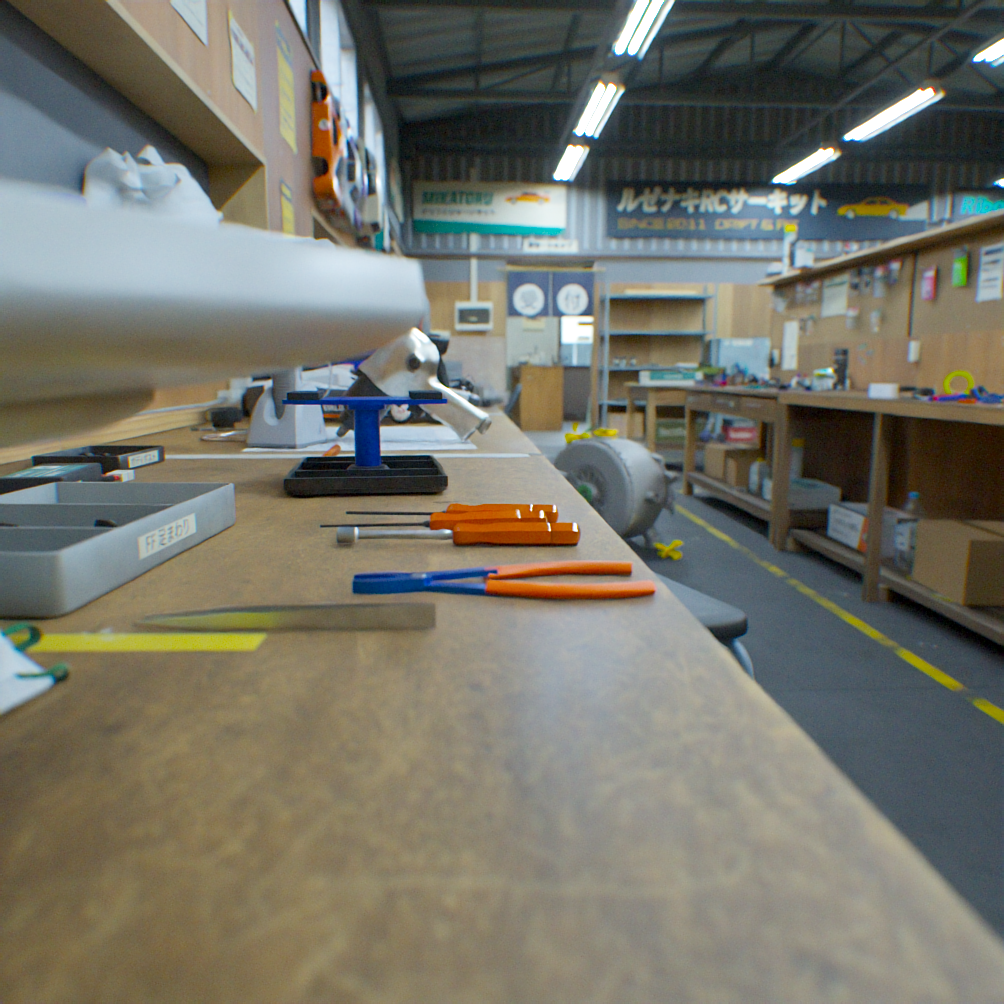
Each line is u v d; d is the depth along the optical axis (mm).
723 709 246
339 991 134
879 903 157
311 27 3650
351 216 3148
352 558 442
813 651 2526
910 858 171
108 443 1123
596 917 153
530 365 11551
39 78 1284
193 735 228
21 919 152
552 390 11463
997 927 1275
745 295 9161
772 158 8881
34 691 251
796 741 225
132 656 291
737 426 7053
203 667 280
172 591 376
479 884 162
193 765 211
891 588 3019
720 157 8853
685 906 156
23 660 279
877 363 4172
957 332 3495
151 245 131
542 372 11416
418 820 185
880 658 2465
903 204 9043
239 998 133
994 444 3256
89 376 147
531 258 8960
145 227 130
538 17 6570
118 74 1489
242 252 152
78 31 1299
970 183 9088
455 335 9073
